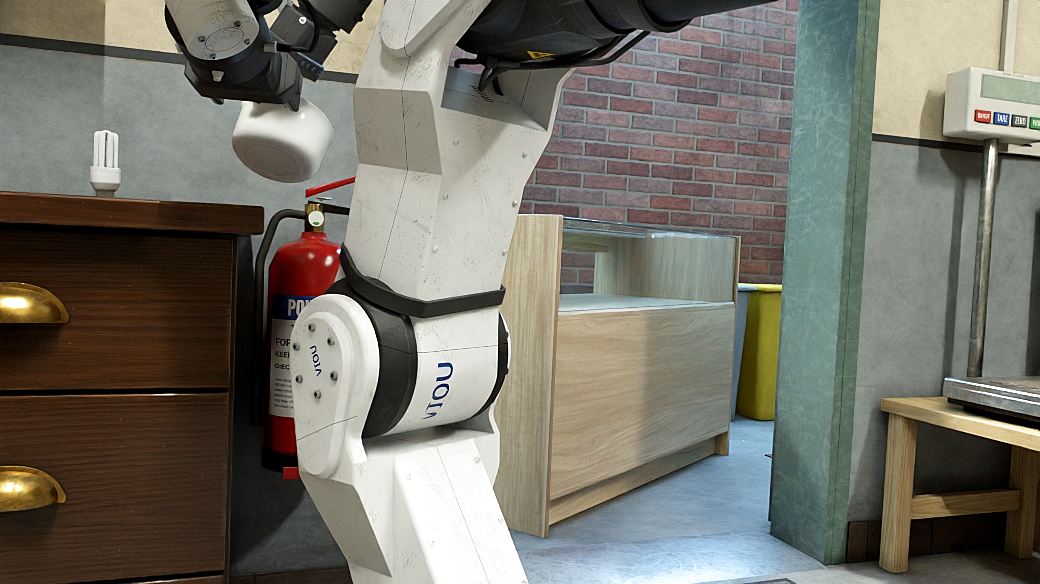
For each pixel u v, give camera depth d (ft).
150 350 2.786
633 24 1.951
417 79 2.095
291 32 3.331
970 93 6.064
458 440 2.532
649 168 12.508
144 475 2.804
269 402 4.466
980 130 6.110
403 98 2.145
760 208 13.227
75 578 2.752
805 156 6.642
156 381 2.799
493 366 2.486
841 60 6.276
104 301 2.730
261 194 4.783
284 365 4.398
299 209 4.860
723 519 7.364
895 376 6.469
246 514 4.865
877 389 6.416
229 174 4.717
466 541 2.341
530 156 2.418
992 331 6.787
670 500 7.875
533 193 11.899
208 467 2.873
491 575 2.342
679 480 8.607
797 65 7.023
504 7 1.975
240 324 4.788
